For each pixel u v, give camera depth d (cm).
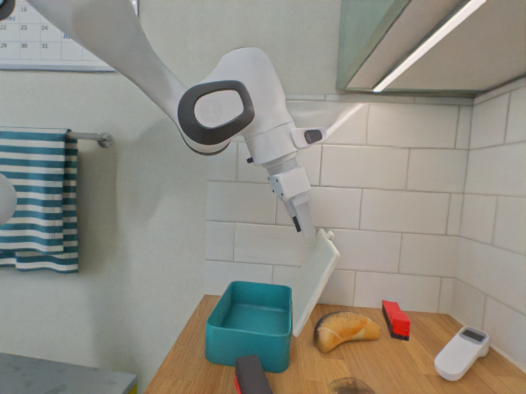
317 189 62.8
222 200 64.8
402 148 60.7
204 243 66.8
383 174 61.5
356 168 61.8
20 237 61.8
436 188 60.8
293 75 62.2
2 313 72.5
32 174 60.9
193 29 63.2
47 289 71.0
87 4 33.4
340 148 61.8
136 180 67.0
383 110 60.4
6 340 73.1
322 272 39.0
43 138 59.6
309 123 61.9
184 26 63.3
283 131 40.7
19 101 67.8
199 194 66.0
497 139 52.2
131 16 38.3
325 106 61.3
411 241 62.1
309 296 39.9
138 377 70.9
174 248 67.5
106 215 68.2
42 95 67.2
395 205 61.8
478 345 43.9
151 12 63.6
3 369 50.2
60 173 60.0
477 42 37.6
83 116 66.8
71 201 64.0
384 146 61.0
